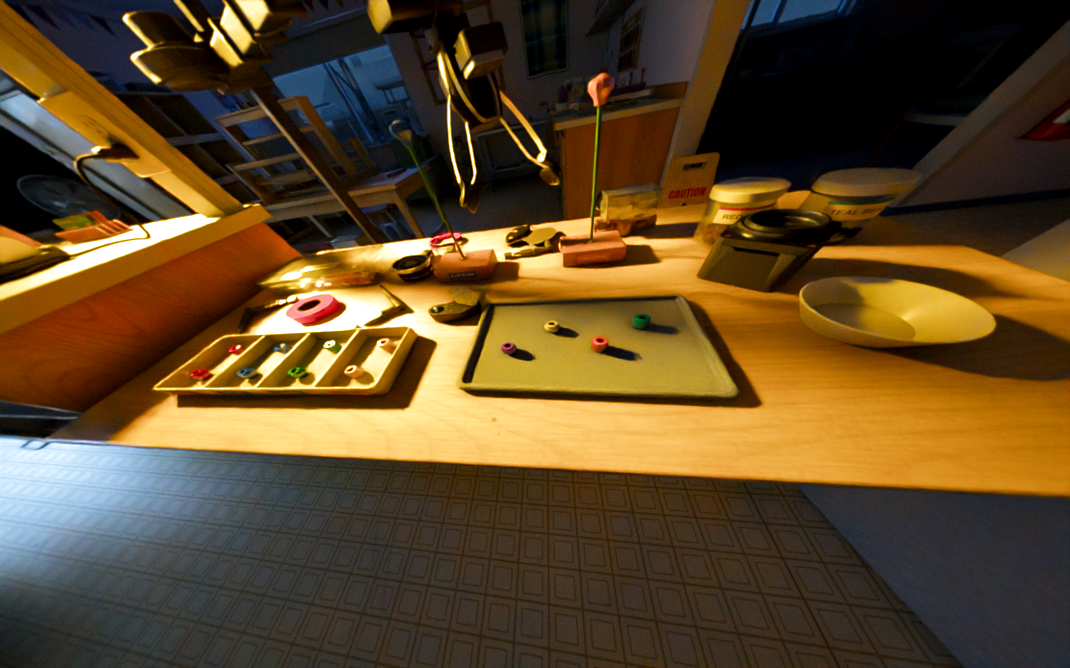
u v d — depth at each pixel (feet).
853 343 0.763
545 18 8.378
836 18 7.883
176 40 1.634
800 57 8.087
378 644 1.921
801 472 0.564
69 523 3.051
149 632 2.188
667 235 1.482
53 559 2.770
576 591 1.958
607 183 5.333
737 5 3.213
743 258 0.956
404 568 2.229
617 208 1.390
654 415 0.712
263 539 2.581
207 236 1.644
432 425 0.802
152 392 1.166
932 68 8.867
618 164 5.011
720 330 0.897
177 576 2.462
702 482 2.339
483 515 2.426
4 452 4.155
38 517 3.177
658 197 1.336
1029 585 1.143
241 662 1.967
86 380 1.212
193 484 3.168
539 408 0.786
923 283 0.906
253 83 1.913
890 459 0.556
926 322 0.754
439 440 0.761
